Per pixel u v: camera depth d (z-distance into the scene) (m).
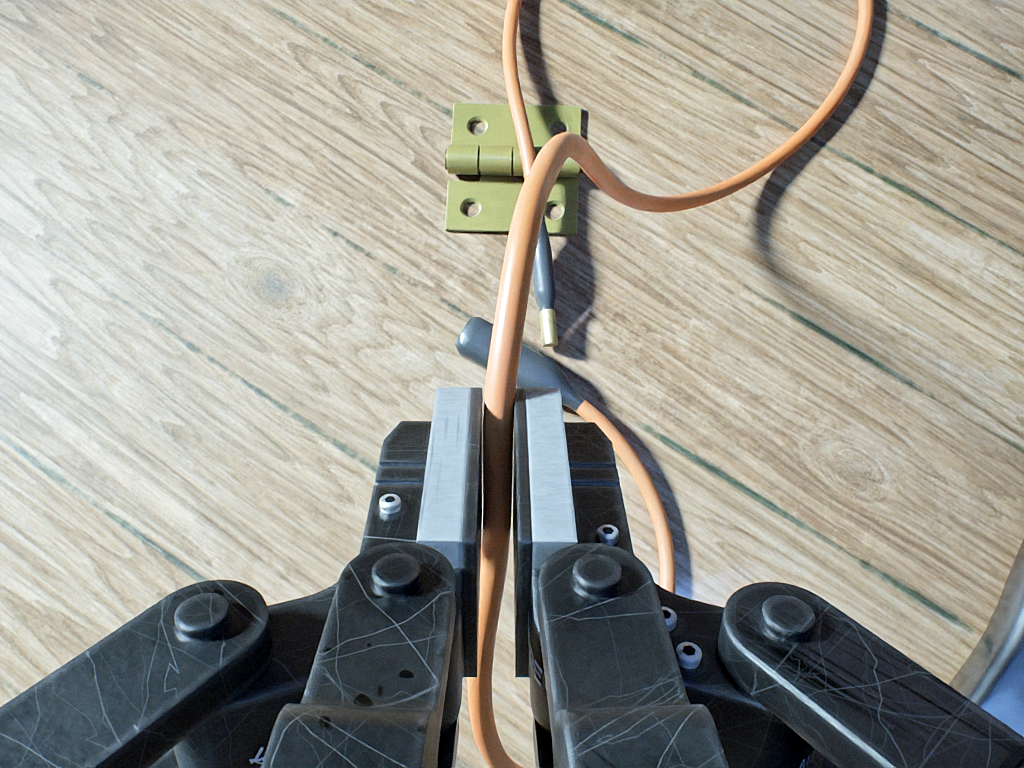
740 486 0.245
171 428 0.253
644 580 0.090
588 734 0.068
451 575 0.090
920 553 0.240
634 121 0.269
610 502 0.109
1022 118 0.266
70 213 0.268
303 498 0.248
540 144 0.267
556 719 0.074
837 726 0.075
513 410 0.123
